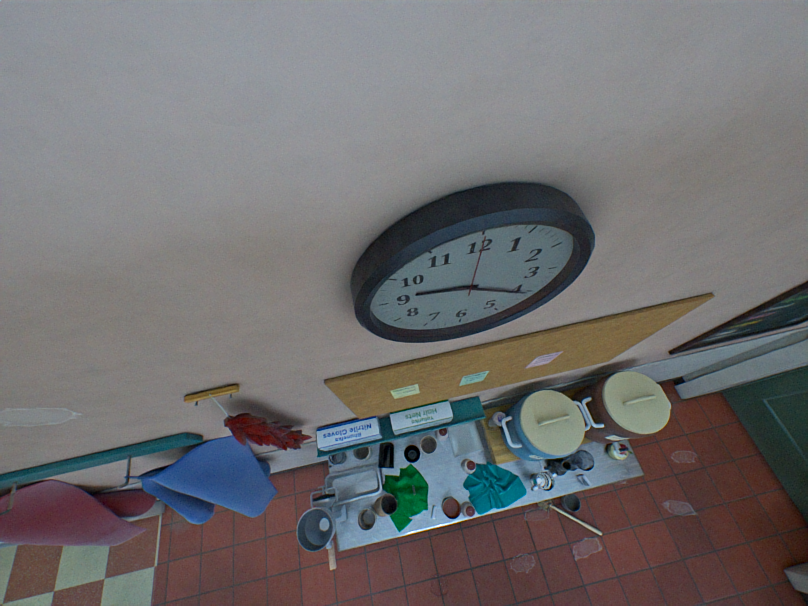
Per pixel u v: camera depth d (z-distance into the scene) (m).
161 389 0.597
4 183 0.228
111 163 0.231
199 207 0.278
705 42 0.245
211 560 2.138
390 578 2.048
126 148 0.224
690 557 2.017
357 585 2.041
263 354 0.559
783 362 1.741
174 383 0.586
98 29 0.171
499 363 0.900
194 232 0.300
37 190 0.237
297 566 2.100
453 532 2.136
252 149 0.244
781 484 2.158
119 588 2.098
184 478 1.012
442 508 1.451
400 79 0.223
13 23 0.163
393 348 0.665
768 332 1.491
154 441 0.873
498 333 0.720
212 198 0.273
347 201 0.306
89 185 0.241
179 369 0.541
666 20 0.226
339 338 0.568
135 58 0.184
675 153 0.343
